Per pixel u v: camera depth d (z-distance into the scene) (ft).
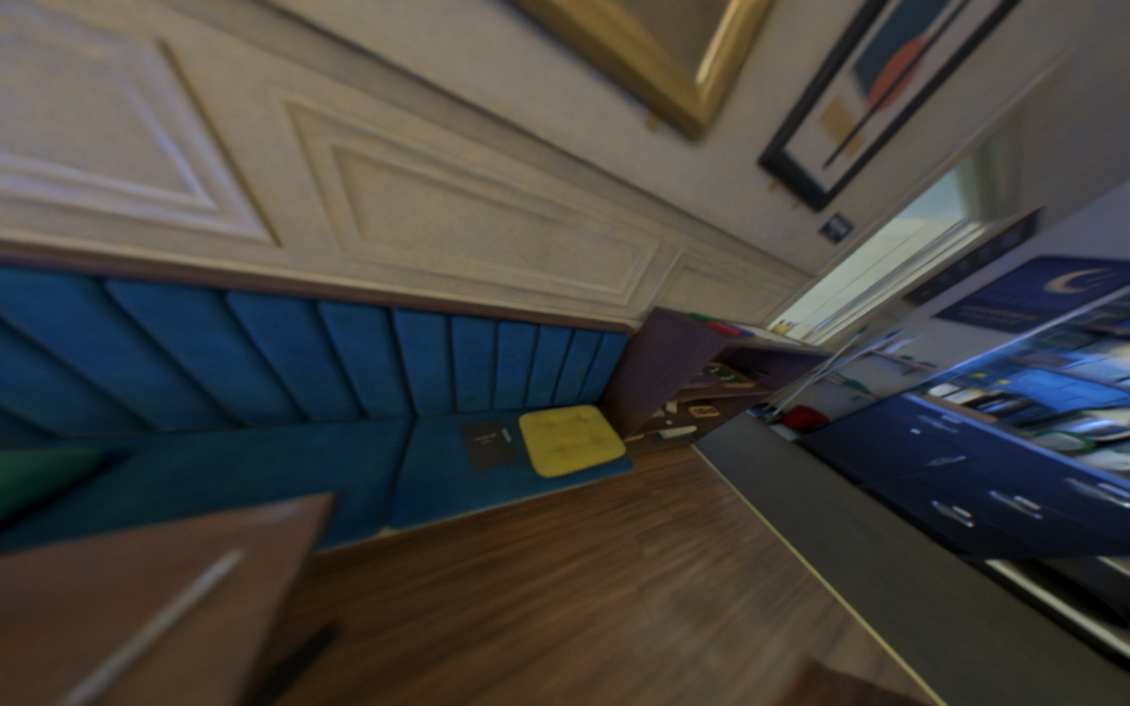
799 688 2.231
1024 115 2.262
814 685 2.275
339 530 1.486
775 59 1.440
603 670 2.024
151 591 0.717
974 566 4.148
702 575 2.892
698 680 2.112
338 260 1.560
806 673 2.338
